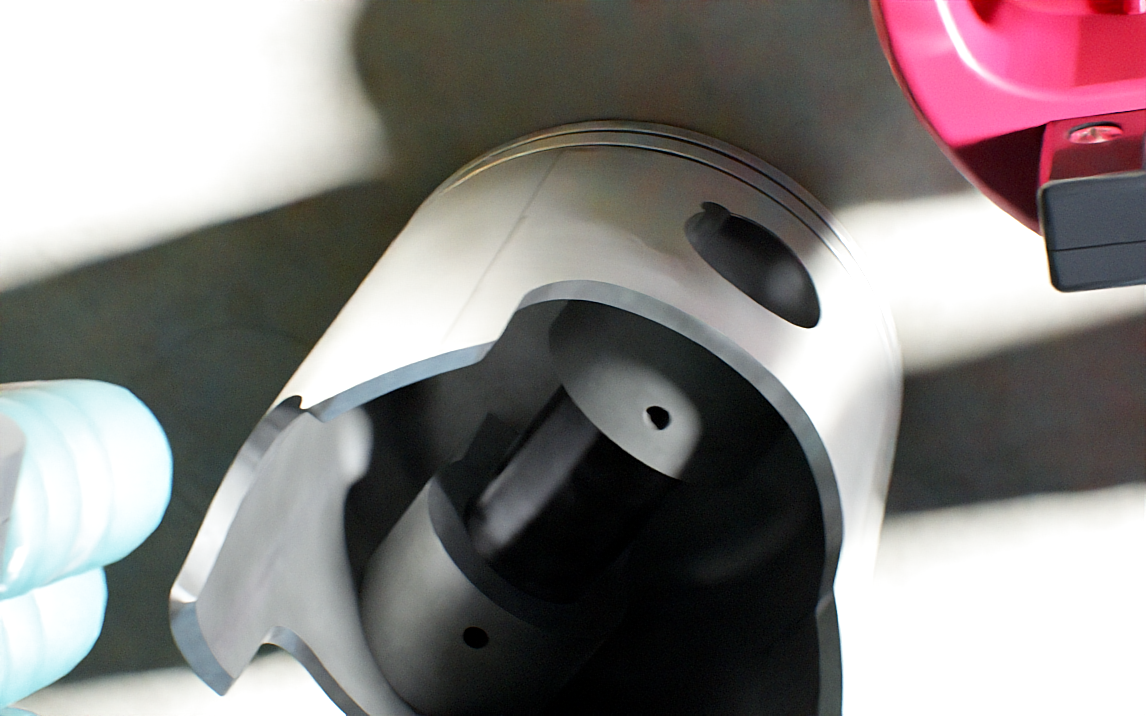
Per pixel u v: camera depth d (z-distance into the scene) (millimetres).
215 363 297
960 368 274
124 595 317
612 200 245
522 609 256
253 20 274
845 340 248
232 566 236
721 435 240
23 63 284
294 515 255
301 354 293
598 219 240
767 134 267
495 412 283
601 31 265
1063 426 275
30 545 128
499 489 257
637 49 265
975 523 283
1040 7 232
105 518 134
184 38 277
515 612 254
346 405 212
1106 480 277
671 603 284
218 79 279
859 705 299
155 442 139
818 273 253
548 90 270
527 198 247
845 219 269
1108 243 199
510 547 256
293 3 272
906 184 266
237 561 237
